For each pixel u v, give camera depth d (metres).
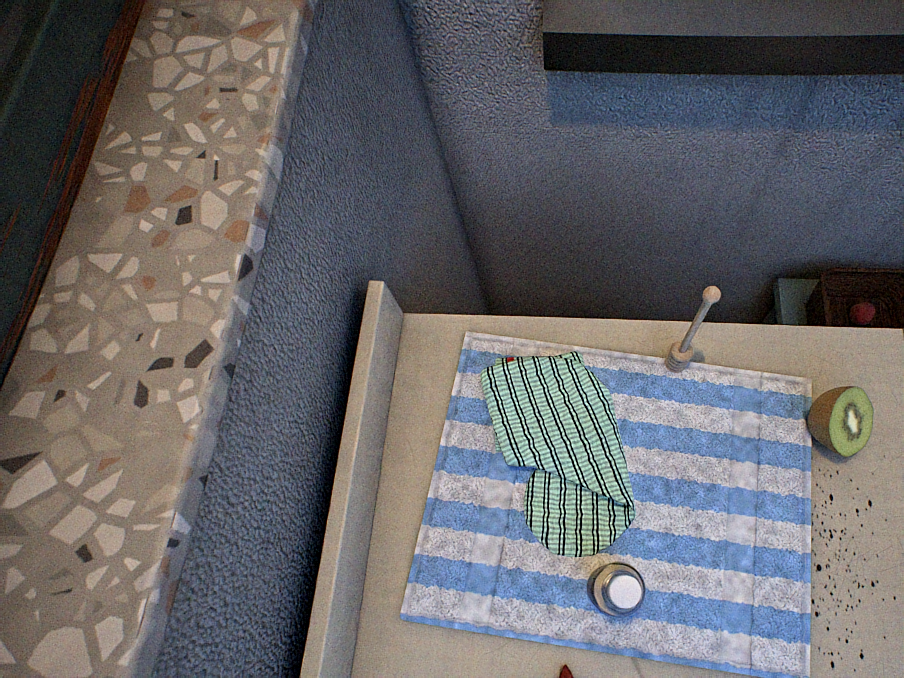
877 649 0.356
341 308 0.371
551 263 0.856
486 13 0.481
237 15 0.253
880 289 0.814
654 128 0.593
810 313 0.808
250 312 0.268
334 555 0.323
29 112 0.203
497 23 0.489
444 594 0.361
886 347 0.426
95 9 0.229
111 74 0.235
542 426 0.384
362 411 0.353
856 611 0.363
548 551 0.370
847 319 0.825
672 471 0.388
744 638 0.353
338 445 0.373
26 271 0.202
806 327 0.431
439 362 0.419
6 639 0.169
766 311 0.983
